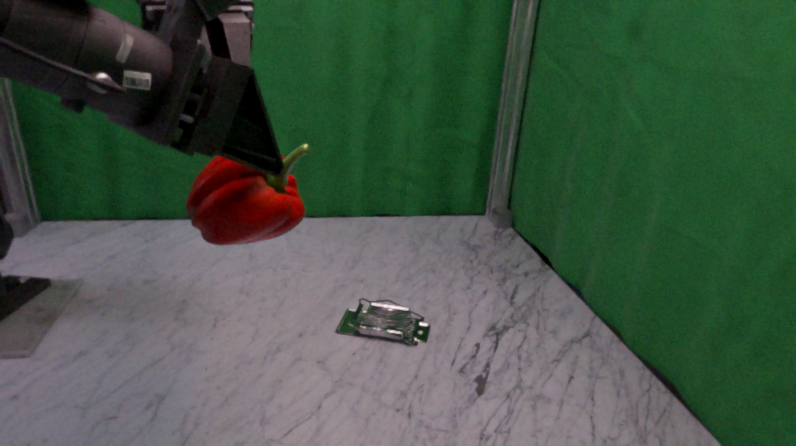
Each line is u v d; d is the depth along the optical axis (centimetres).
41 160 101.5
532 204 109.3
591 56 86.6
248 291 85.2
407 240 107.8
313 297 84.7
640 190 75.0
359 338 75.1
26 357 66.8
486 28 108.0
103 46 31.3
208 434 57.0
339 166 113.5
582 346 76.7
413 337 75.3
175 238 101.9
